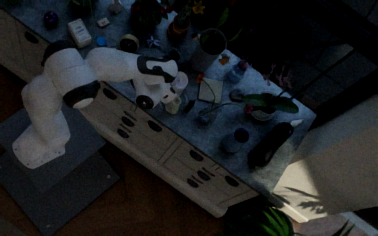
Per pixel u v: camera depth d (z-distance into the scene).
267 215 1.967
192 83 2.287
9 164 2.832
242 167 2.231
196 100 2.268
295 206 2.997
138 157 2.928
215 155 2.217
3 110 2.920
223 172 2.370
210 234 3.004
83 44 2.185
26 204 2.795
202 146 2.214
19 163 2.040
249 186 2.229
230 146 2.152
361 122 1.993
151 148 2.731
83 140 2.127
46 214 2.805
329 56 3.559
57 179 2.058
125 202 2.938
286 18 3.291
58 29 2.207
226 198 2.691
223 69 2.344
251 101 2.154
